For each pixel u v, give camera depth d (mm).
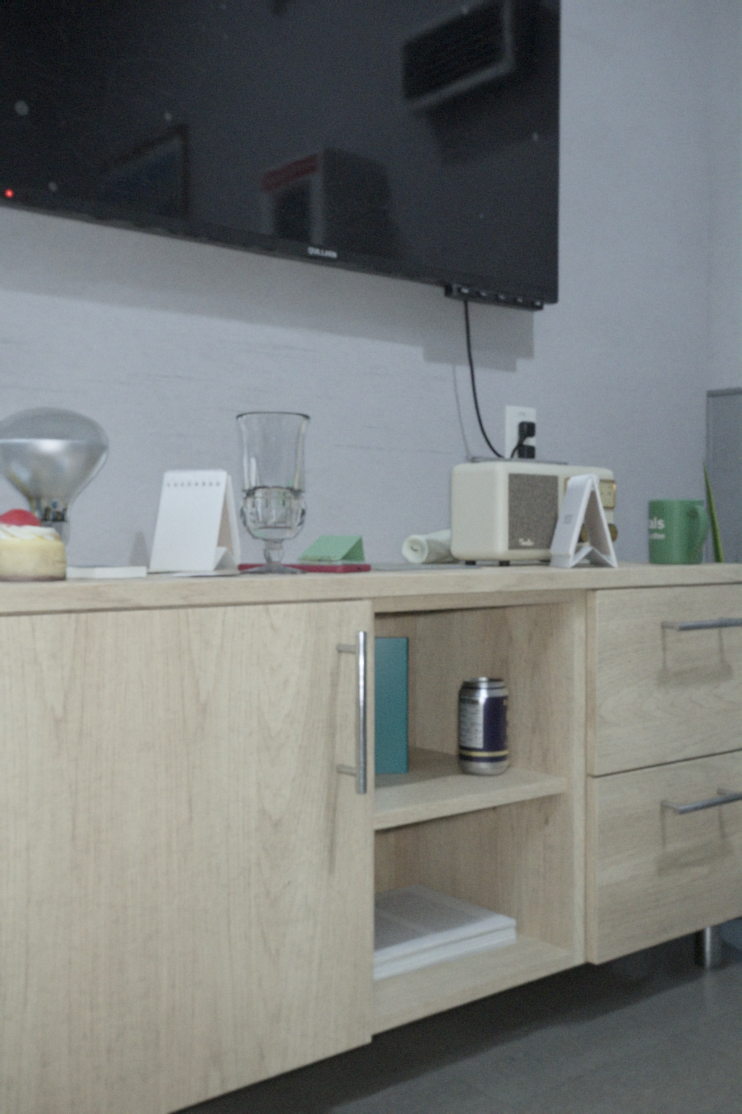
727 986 1732
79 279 1512
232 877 1197
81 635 1090
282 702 1232
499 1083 1424
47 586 1067
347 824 1288
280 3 1607
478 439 1958
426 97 1773
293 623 1239
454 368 1921
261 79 1589
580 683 1554
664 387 2263
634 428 2209
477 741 1560
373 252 1714
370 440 1814
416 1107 1365
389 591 1318
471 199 1834
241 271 1664
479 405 1958
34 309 1475
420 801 1419
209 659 1176
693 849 1678
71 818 1087
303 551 1738
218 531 1475
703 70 2319
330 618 1269
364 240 1703
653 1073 1453
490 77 1855
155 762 1140
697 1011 1641
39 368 1480
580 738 1555
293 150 1624
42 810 1069
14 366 1460
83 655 1092
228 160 1559
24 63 1385
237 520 1666
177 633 1153
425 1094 1396
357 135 1693
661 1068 1467
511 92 1884
